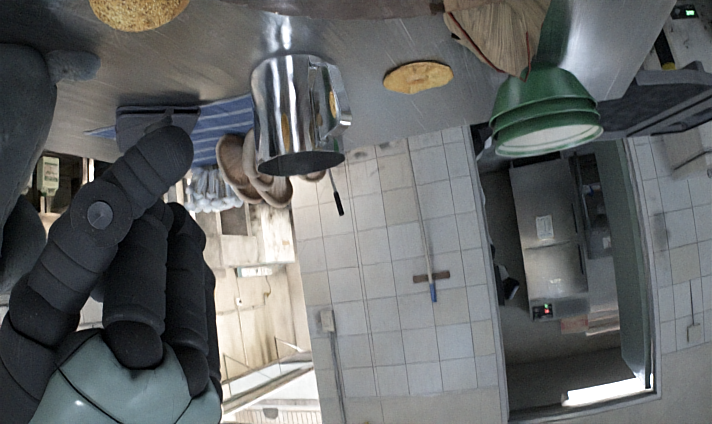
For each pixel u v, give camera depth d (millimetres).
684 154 1880
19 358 92
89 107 459
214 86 483
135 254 118
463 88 599
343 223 2822
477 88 604
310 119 428
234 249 4953
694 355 2074
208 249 4799
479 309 2527
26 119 285
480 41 315
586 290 5005
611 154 2675
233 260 4898
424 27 421
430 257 2639
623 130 1358
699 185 2147
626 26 430
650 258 2235
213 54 411
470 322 2537
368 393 2692
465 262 2574
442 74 529
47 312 98
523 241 5299
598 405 2294
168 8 270
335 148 439
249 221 5440
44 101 305
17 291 97
